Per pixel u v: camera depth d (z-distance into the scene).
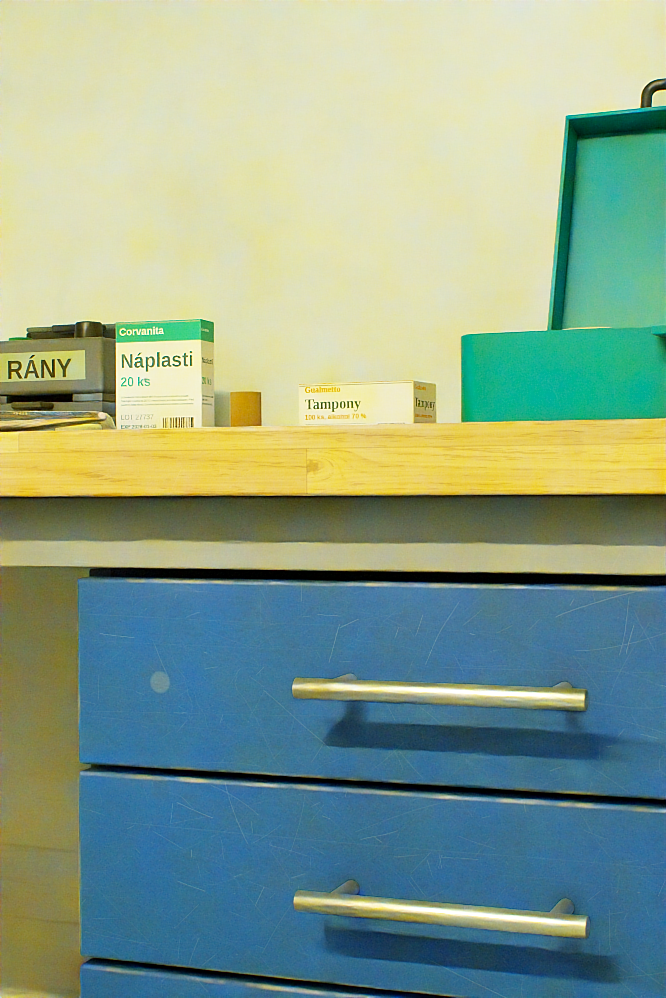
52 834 1.797
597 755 0.901
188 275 1.732
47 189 1.792
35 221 1.797
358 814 0.952
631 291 1.347
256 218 1.703
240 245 1.710
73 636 1.785
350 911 0.907
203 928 0.988
